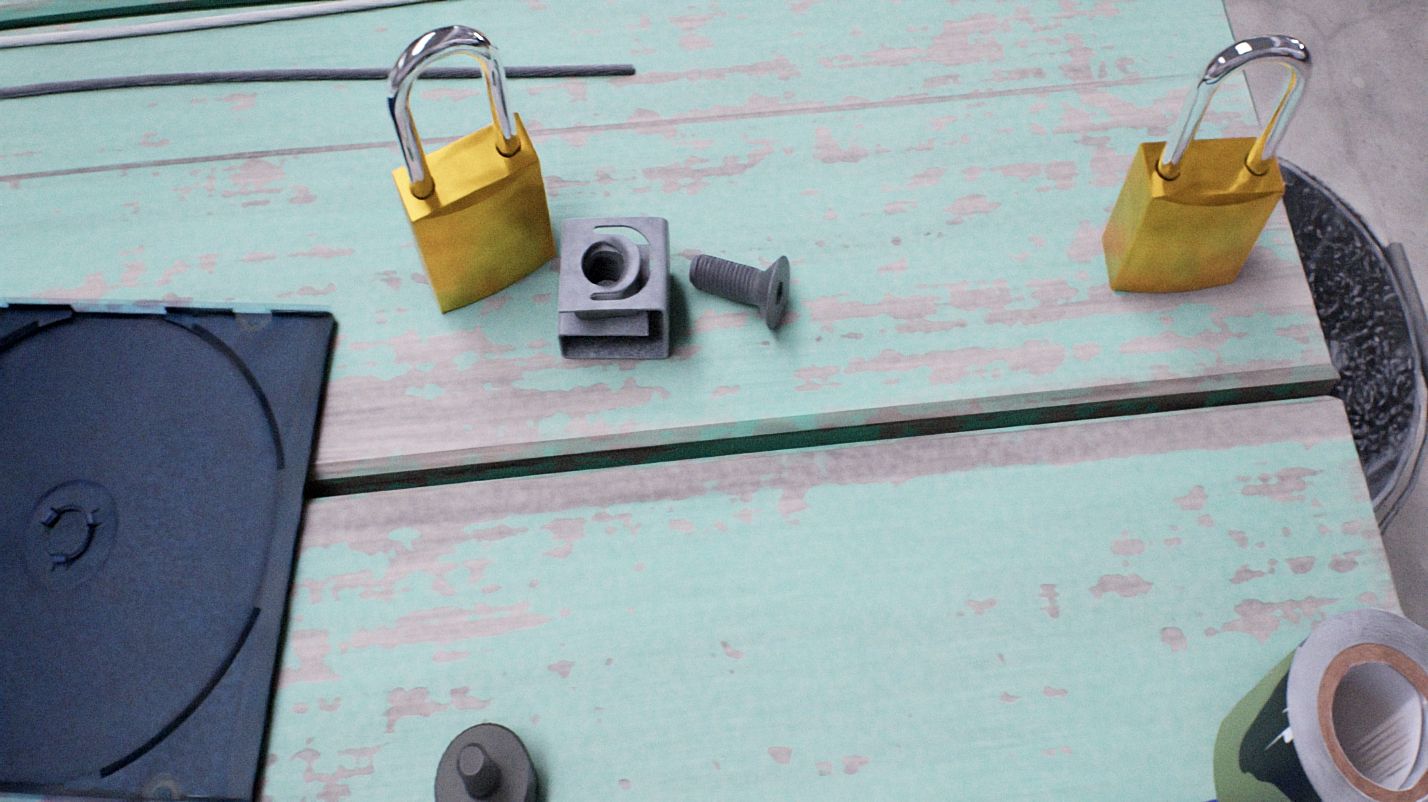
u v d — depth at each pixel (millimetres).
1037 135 417
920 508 363
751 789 330
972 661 345
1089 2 441
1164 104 423
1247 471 370
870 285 393
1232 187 359
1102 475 368
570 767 332
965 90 424
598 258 372
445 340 382
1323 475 370
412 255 394
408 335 383
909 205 405
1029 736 337
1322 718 290
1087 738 337
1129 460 370
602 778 331
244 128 412
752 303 382
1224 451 372
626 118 417
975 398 378
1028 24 436
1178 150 350
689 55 428
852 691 341
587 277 370
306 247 394
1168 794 332
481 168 356
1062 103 423
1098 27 436
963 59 430
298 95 418
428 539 356
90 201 400
